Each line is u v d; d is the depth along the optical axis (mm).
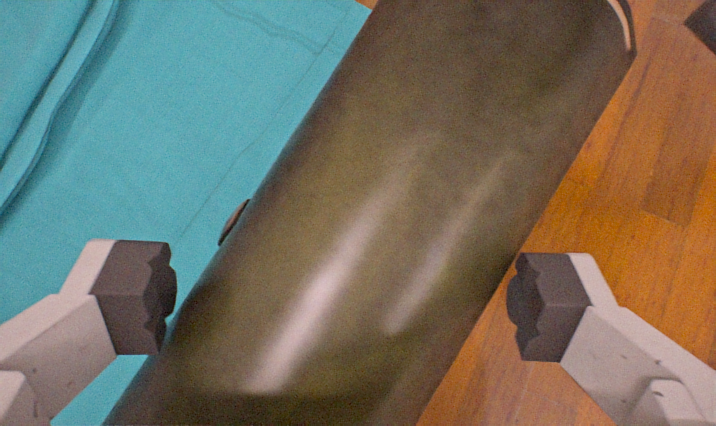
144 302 99
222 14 221
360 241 102
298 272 103
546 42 106
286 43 221
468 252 106
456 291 106
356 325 101
